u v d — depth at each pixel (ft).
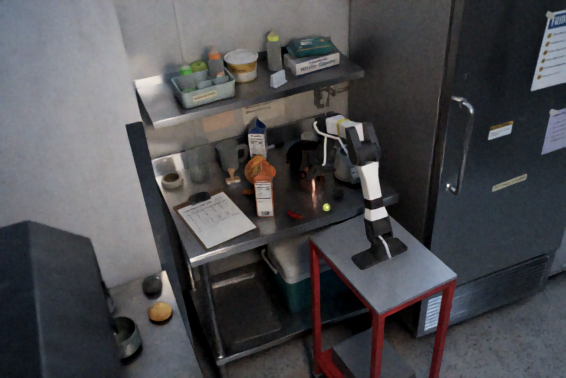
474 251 8.193
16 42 4.953
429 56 6.565
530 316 9.697
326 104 8.758
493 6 5.921
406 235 7.009
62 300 3.387
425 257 6.694
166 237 6.714
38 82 5.207
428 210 7.560
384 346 8.150
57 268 3.603
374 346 6.492
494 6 5.925
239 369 9.275
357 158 6.258
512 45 6.308
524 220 8.218
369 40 7.753
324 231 7.170
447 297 6.612
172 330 6.170
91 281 3.700
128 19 7.140
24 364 2.916
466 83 6.371
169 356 5.907
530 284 9.343
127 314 6.392
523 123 7.074
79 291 3.547
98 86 5.429
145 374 5.756
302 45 7.536
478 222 7.851
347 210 7.568
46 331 3.107
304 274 8.612
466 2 5.771
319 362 8.478
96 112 5.564
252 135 8.059
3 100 5.183
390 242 6.884
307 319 8.966
